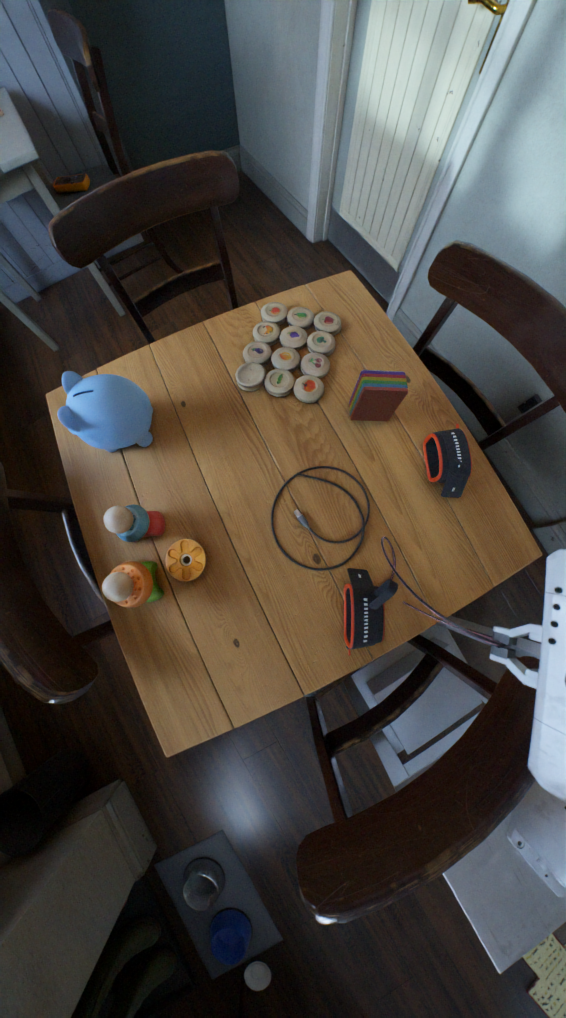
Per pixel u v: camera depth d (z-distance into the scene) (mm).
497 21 599
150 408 514
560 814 363
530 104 592
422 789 377
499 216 789
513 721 367
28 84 950
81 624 1202
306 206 1534
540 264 767
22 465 1365
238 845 1011
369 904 283
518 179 698
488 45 637
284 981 898
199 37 1227
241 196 1781
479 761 361
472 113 686
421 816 345
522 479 1226
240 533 522
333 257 1638
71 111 1069
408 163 1001
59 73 965
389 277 1427
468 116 701
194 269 795
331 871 323
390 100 918
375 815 374
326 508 530
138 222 626
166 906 959
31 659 364
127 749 1092
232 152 1733
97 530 525
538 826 375
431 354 728
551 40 509
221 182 616
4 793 849
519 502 1302
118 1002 813
